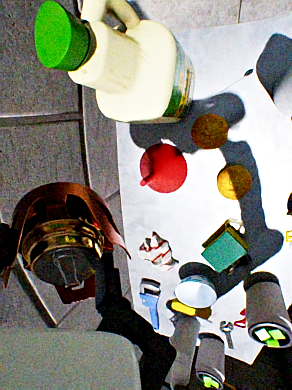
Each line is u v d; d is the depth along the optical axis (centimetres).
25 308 23.0
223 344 56.0
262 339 30.8
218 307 51.2
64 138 29.1
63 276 12.3
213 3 85.4
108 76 15.3
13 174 20.9
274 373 112.7
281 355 121.9
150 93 20.3
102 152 40.1
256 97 29.7
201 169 39.0
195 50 30.6
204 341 57.8
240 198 35.5
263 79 27.9
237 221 39.2
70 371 5.2
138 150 43.2
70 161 31.4
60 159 29.0
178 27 97.5
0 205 19.4
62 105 27.1
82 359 5.7
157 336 9.3
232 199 35.9
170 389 35.4
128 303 10.2
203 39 29.2
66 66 11.8
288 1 74.5
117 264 52.6
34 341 5.6
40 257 10.7
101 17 12.8
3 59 17.0
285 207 34.1
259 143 32.4
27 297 23.4
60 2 21.9
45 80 22.7
